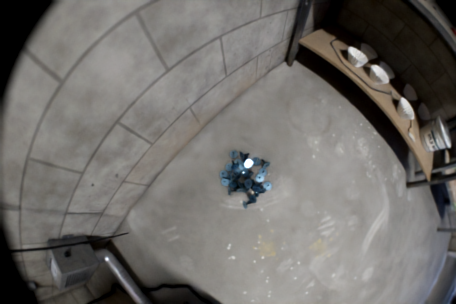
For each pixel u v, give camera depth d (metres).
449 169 0.353
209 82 0.512
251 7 0.324
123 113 0.310
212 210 0.645
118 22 0.132
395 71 0.577
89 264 0.297
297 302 0.531
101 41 0.134
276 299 0.541
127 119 0.335
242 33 0.412
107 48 0.156
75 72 0.127
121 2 0.100
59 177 0.197
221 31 0.349
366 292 0.502
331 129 0.721
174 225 0.630
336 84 0.792
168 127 0.515
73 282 0.220
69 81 0.125
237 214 0.641
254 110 0.745
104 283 0.519
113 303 0.482
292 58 0.743
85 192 0.315
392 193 0.635
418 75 0.421
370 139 0.709
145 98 0.342
